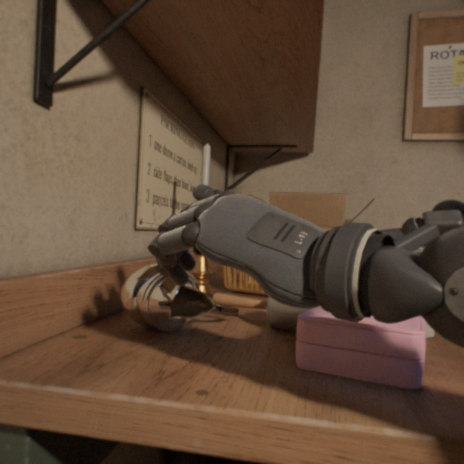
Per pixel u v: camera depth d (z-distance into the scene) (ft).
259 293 2.340
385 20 4.319
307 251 0.819
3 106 1.135
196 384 0.968
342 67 4.404
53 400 0.912
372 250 0.729
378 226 4.342
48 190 1.351
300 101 2.682
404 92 4.287
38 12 1.237
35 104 1.265
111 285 1.685
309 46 1.893
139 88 2.011
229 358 1.176
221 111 2.985
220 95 2.634
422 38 4.199
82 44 1.501
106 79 1.688
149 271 1.420
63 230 1.447
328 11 4.428
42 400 0.918
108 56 1.694
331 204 3.105
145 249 2.195
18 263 1.229
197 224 0.901
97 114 1.632
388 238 0.811
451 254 0.631
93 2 1.559
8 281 1.100
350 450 0.792
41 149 1.305
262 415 0.828
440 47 4.165
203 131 3.236
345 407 0.875
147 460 2.397
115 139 1.793
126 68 1.861
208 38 1.858
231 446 0.837
